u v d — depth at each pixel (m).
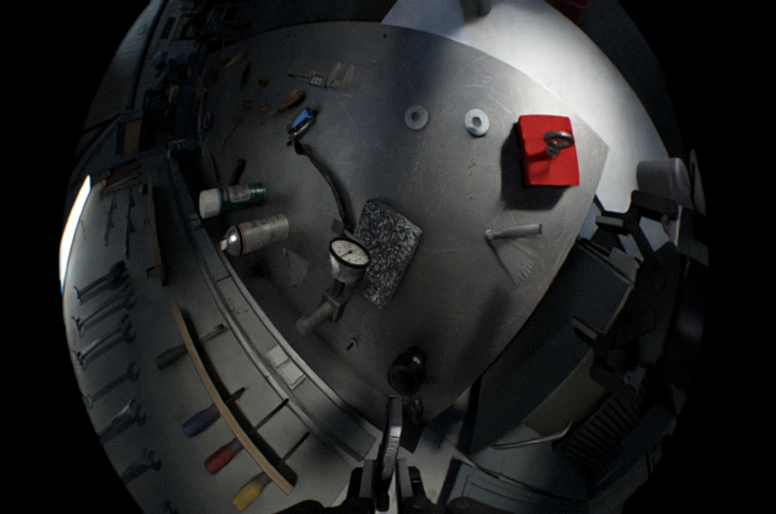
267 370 0.468
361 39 0.333
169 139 1.155
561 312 0.401
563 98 0.300
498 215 0.320
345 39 0.347
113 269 0.230
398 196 0.392
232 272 0.646
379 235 0.383
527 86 0.234
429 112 0.327
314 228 0.504
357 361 0.546
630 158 0.224
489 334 0.370
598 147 0.194
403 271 0.402
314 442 0.377
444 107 0.313
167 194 0.660
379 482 0.086
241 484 0.215
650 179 0.160
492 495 0.332
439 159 0.342
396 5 0.402
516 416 0.354
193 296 0.460
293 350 0.567
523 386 0.403
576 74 0.250
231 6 1.165
